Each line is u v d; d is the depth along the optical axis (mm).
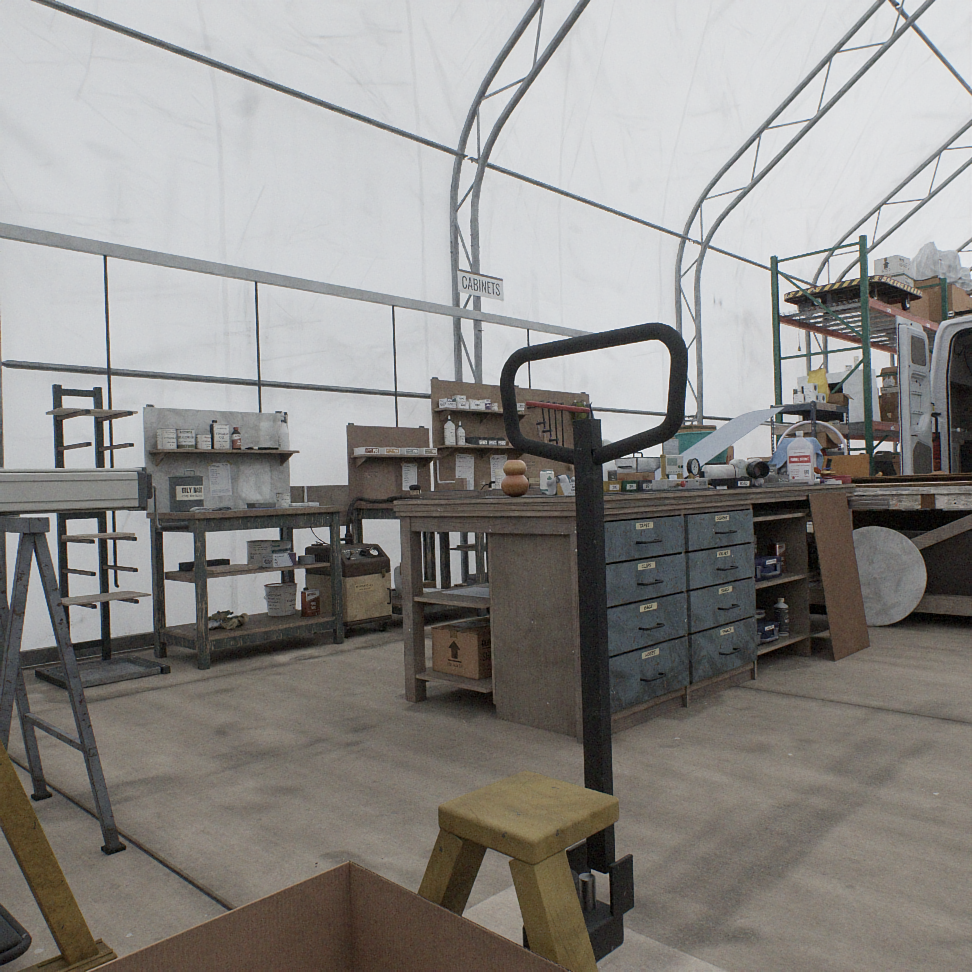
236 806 2533
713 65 8066
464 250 7203
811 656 4399
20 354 4827
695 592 3511
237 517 4731
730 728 3166
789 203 10817
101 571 4728
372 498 6166
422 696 3728
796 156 9982
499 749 3003
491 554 3408
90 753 2206
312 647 5125
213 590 5652
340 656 4813
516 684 3326
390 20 6171
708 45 7808
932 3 7939
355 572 5390
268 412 5987
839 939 1696
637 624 3198
